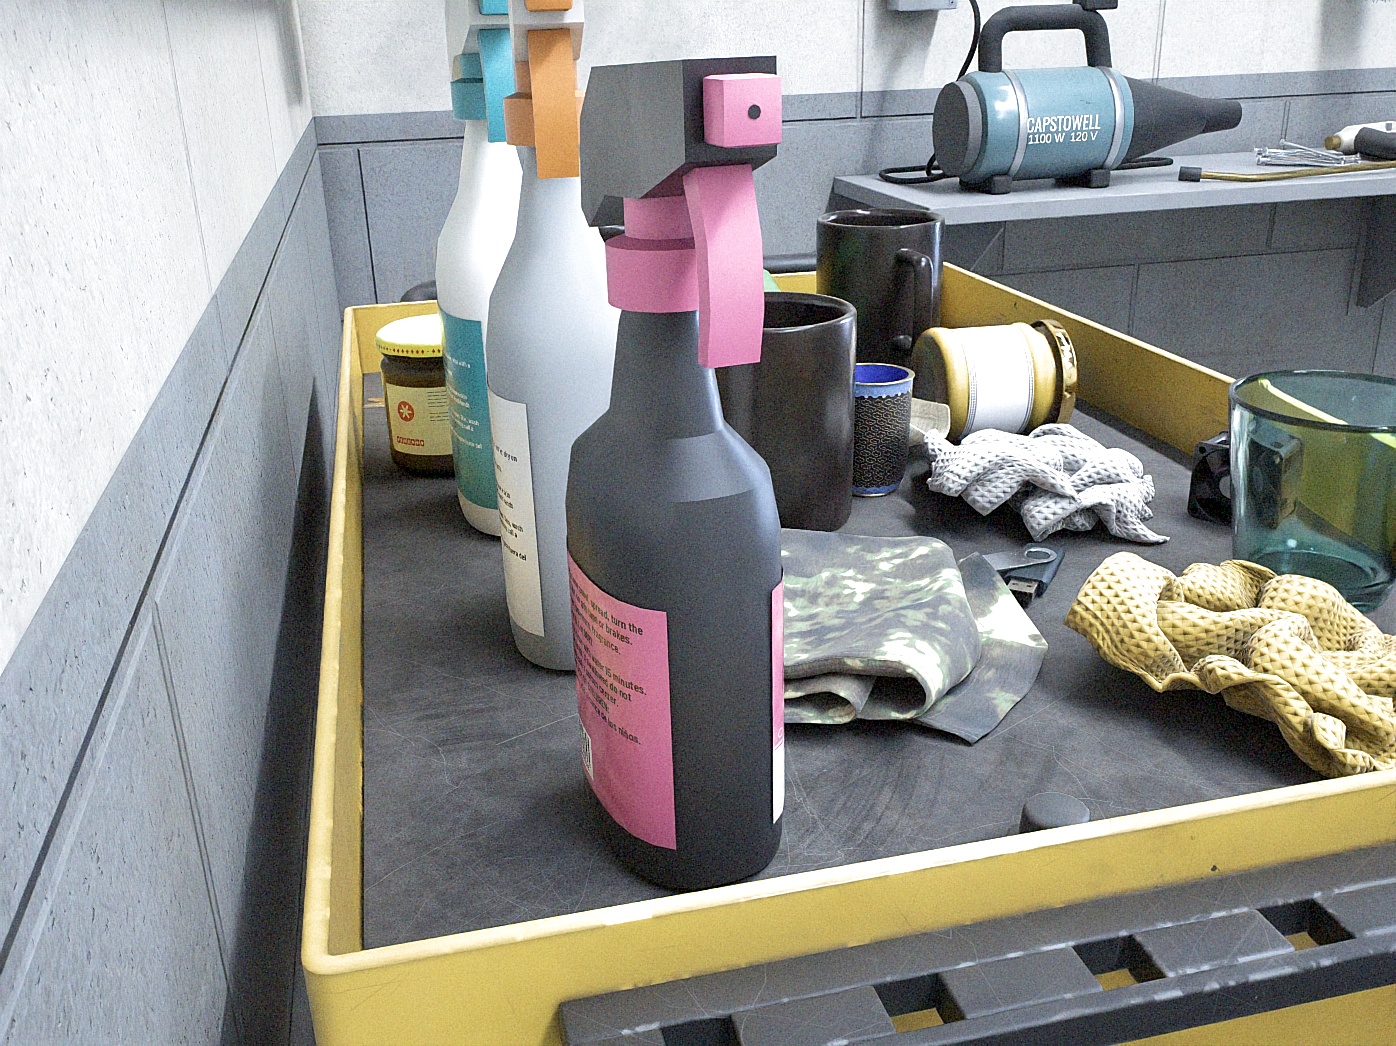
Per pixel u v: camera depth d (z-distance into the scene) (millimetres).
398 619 565
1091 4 1387
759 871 391
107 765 255
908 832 408
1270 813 333
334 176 1471
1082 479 650
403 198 1497
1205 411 721
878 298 877
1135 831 324
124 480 299
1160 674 464
